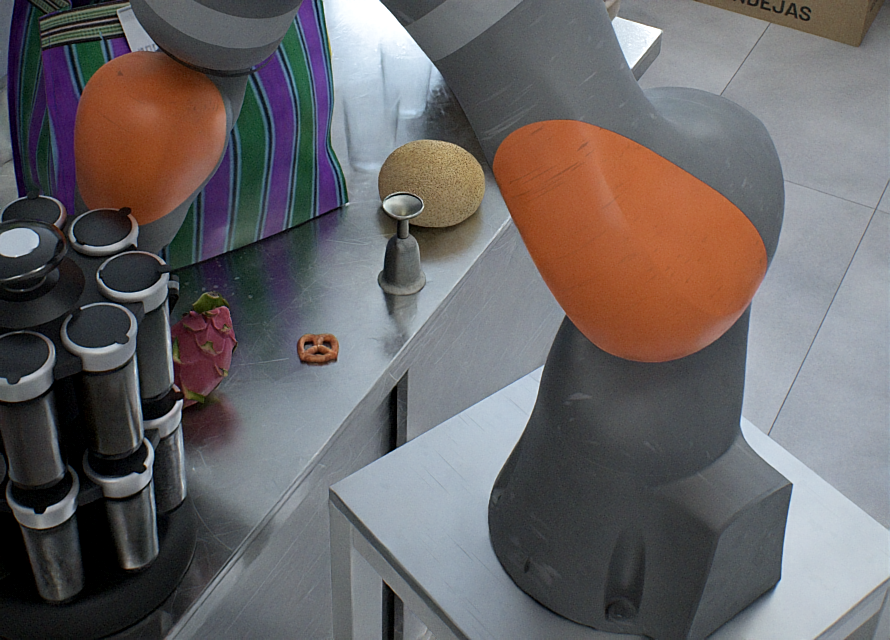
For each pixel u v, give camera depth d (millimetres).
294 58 1553
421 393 1721
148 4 1124
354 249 1648
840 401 2685
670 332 1010
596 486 1175
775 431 2618
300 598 1626
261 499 1347
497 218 1703
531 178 1021
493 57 1019
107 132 1209
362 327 1543
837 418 2649
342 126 1845
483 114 1042
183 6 1105
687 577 1169
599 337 1035
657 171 1003
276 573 1543
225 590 1298
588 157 999
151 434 1195
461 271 1624
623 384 1157
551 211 1014
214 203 1561
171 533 1276
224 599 1444
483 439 1392
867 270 2998
